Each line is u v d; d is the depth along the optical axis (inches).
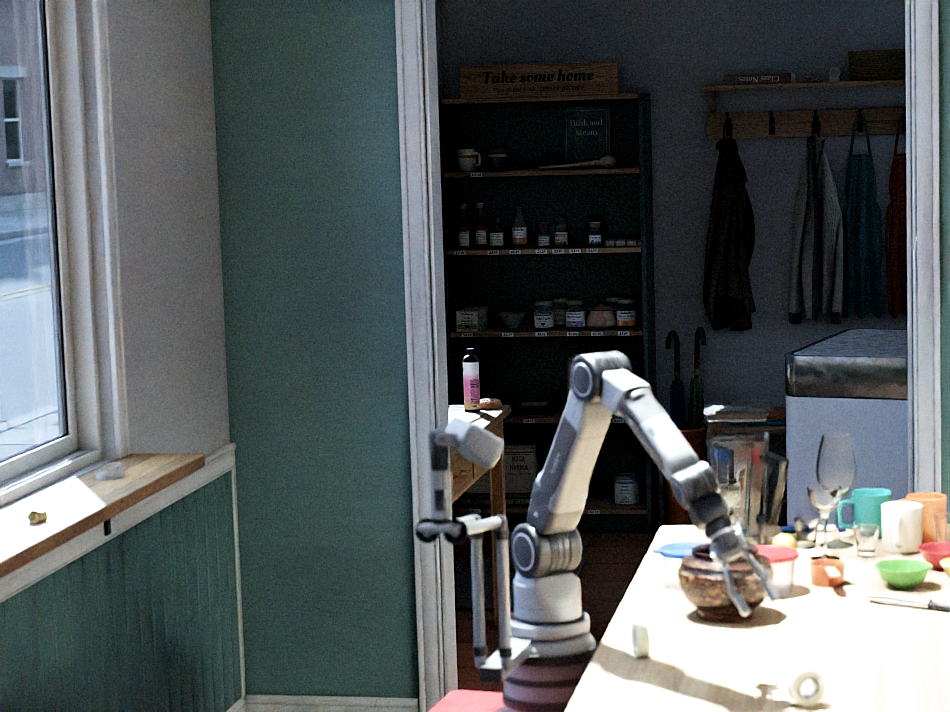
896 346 252.74
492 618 287.94
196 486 222.10
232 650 234.26
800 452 248.51
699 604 144.76
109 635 197.32
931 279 217.94
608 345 349.29
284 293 231.97
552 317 342.47
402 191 227.37
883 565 154.76
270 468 234.77
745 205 339.74
